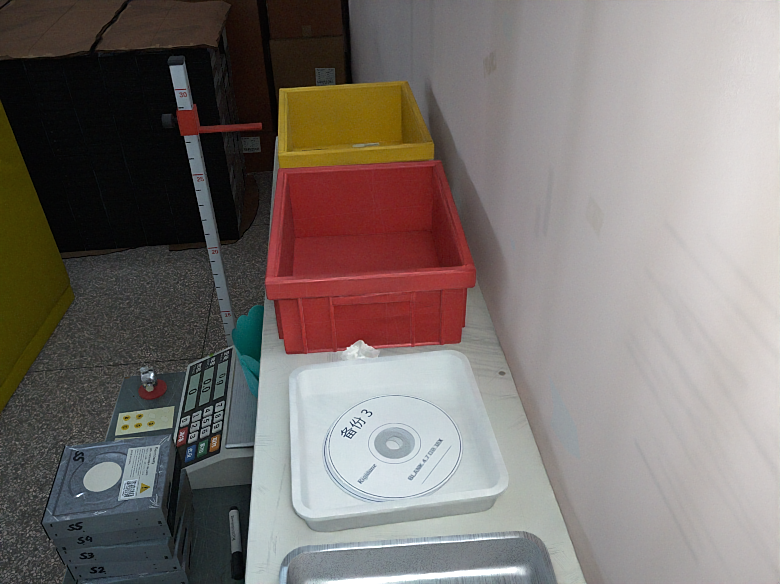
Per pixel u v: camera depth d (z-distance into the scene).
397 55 1.467
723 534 0.308
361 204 0.853
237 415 1.272
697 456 0.326
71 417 2.452
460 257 0.666
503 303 0.689
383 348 0.709
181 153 3.083
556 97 0.485
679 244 0.328
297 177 0.825
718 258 0.295
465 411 0.623
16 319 2.569
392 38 1.541
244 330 1.328
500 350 0.702
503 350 0.705
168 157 3.087
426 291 0.667
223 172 3.164
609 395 0.430
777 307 0.258
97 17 3.114
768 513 0.274
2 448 2.343
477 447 0.588
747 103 0.267
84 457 1.077
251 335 1.351
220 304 1.878
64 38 2.866
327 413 0.631
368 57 2.362
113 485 1.080
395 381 0.654
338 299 0.655
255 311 1.338
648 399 0.374
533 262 0.573
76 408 2.488
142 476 1.043
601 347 0.437
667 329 0.346
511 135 0.611
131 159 3.080
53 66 2.805
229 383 1.374
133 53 2.836
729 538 0.304
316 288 0.644
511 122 0.608
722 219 0.290
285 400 0.651
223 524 1.213
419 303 0.675
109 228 3.269
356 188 0.839
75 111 2.930
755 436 0.278
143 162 3.093
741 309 0.281
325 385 0.645
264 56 3.644
